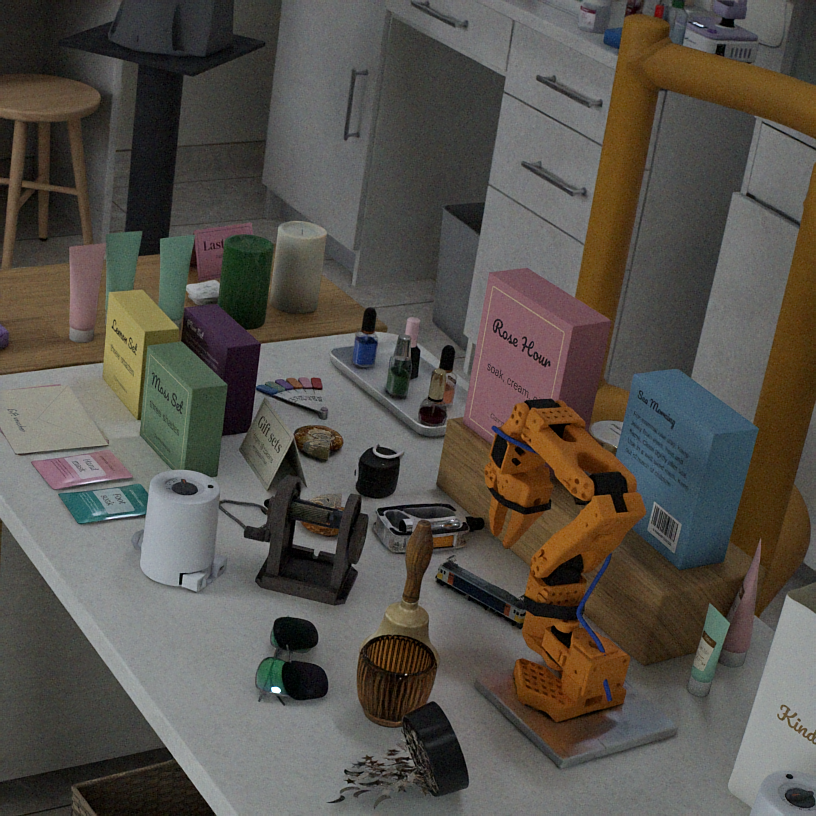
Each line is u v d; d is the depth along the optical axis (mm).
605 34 3573
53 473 2113
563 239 3797
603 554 1747
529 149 3855
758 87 2881
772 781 1546
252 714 1748
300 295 2593
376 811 1634
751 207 3437
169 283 2481
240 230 2706
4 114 4246
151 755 2900
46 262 4612
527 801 1662
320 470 2185
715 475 1821
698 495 1826
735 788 1684
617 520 1672
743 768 1672
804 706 1595
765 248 3420
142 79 3963
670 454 1861
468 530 2042
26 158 5057
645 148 3075
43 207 4663
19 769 2719
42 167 4586
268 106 5309
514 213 3941
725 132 3567
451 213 4309
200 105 5213
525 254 3927
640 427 1902
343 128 4536
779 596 3481
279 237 2574
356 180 4518
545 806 1657
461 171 4603
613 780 1698
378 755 1707
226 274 2518
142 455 2181
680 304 3744
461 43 4020
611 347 3720
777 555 2814
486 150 4603
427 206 4612
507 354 2027
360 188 4506
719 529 1864
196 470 2132
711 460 1808
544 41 3747
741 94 2901
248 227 2712
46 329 2492
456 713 1775
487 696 1797
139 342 2218
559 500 1980
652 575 1857
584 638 1754
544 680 1784
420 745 1618
